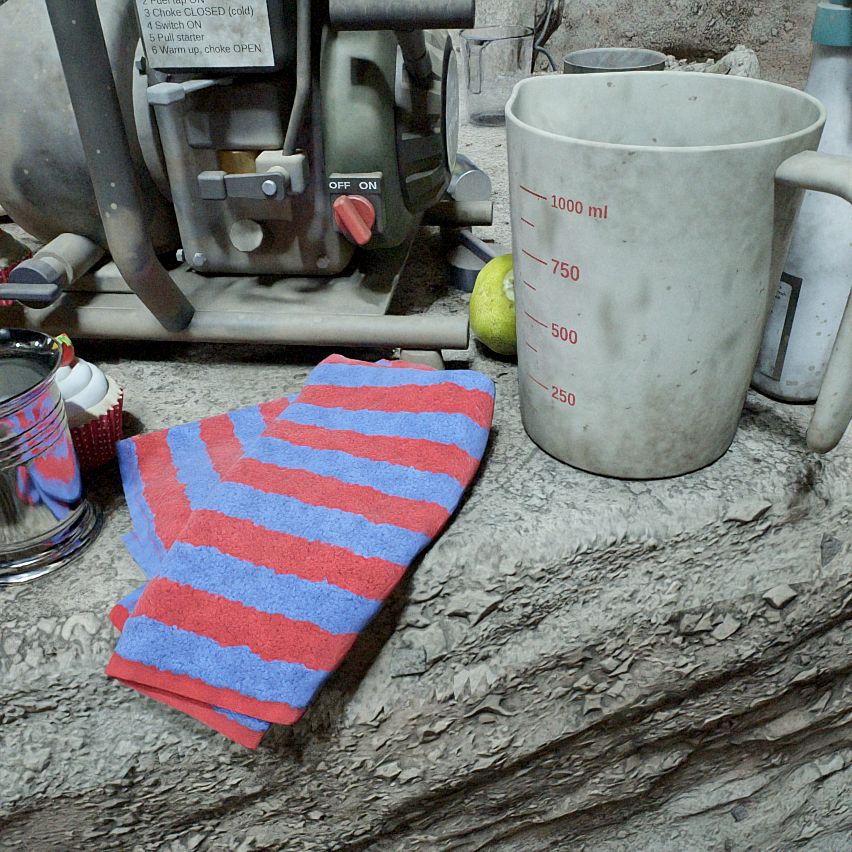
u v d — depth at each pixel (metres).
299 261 0.617
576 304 0.434
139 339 0.600
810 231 0.490
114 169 0.483
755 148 0.373
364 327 0.570
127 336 0.598
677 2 3.152
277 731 0.454
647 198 0.385
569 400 0.472
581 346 0.447
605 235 0.403
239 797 0.479
